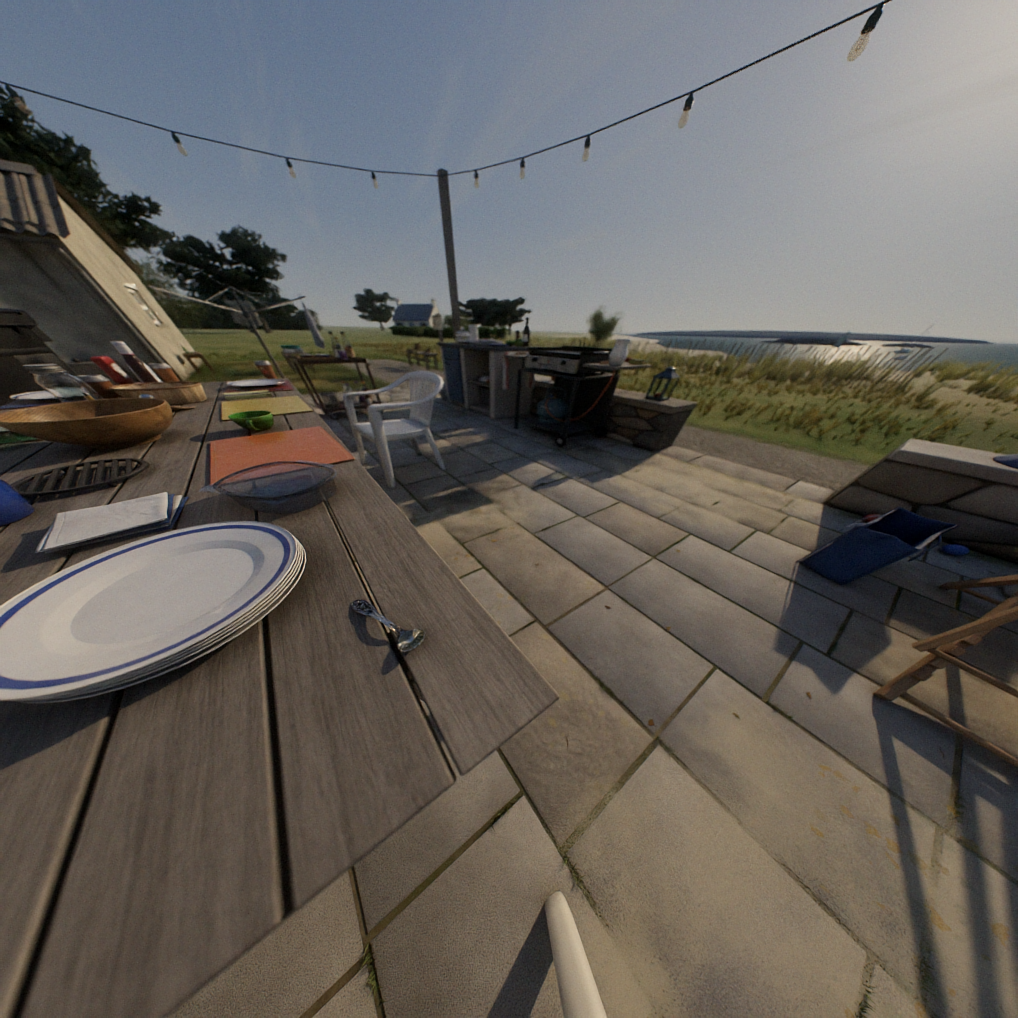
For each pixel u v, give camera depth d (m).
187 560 0.339
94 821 0.176
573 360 2.034
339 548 0.398
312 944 0.468
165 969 0.137
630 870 0.539
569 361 2.065
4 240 3.386
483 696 0.241
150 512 0.434
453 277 3.249
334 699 0.237
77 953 0.140
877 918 0.499
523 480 1.935
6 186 3.720
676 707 0.776
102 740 0.213
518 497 1.736
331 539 0.415
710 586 1.152
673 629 0.980
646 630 0.975
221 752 0.206
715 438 2.808
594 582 1.158
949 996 0.441
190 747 0.208
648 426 2.380
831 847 0.568
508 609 1.037
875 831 0.587
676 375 2.198
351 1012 0.422
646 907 0.504
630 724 0.740
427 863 0.541
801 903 0.511
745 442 2.720
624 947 0.471
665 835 0.577
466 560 1.253
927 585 1.180
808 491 1.880
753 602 1.087
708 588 1.147
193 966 0.137
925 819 0.603
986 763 0.686
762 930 0.487
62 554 0.377
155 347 4.560
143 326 4.600
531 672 0.259
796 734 0.728
